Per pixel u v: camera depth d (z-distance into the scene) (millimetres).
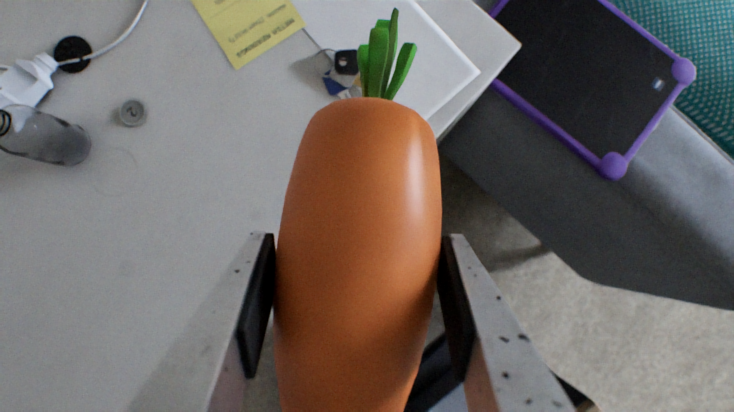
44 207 380
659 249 588
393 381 96
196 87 387
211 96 387
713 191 550
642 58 546
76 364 371
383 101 104
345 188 95
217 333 81
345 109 102
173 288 375
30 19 392
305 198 99
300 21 390
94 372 370
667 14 615
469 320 87
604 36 549
